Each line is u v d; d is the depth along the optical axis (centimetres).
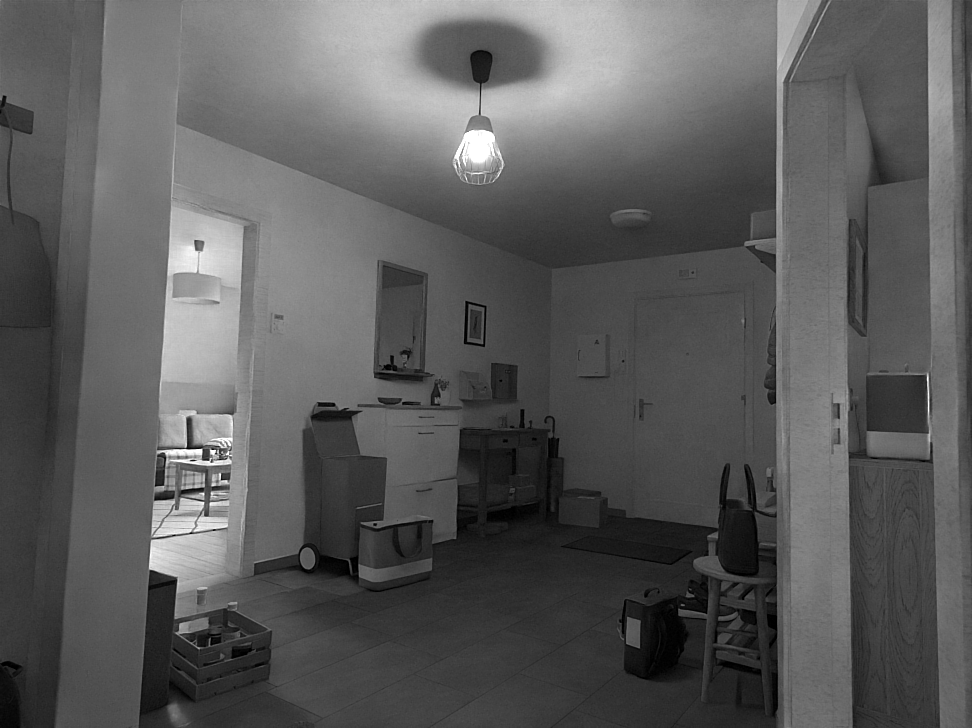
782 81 195.4
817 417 186.2
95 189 161.3
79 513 157.3
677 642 249.2
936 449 94.5
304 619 290.0
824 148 190.9
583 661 250.6
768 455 518.1
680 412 562.0
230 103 304.0
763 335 526.5
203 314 829.1
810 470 185.6
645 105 294.3
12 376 161.7
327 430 385.8
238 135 340.6
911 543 196.6
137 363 169.0
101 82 163.0
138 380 169.1
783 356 189.8
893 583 198.5
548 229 503.7
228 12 232.7
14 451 161.9
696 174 378.4
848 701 181.8
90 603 159.1
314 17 234.0
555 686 227.7
